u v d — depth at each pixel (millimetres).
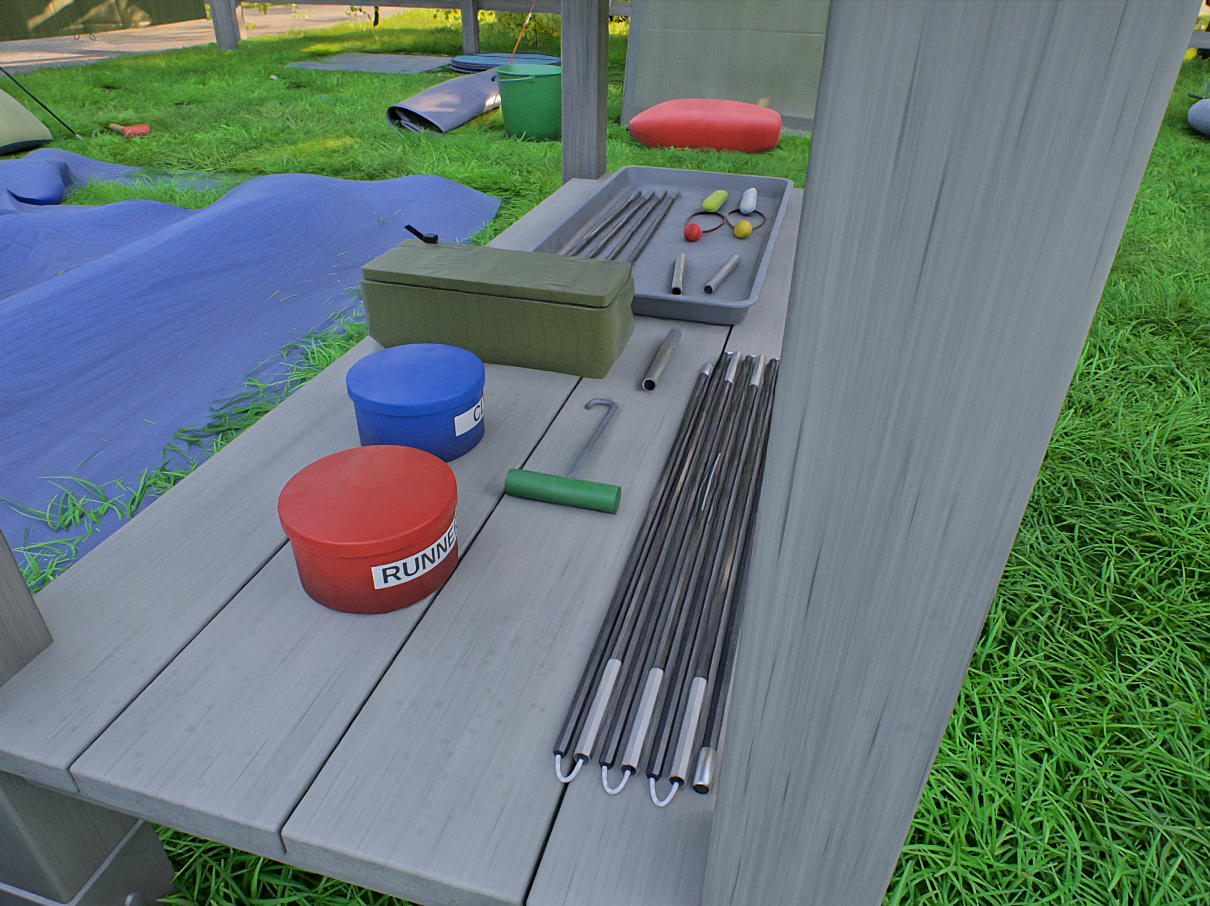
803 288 199
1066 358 191
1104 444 1265
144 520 614
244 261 1681
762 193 1443
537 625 528
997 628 889
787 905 329
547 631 524
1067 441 1249
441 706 470
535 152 2915
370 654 504
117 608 533
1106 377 1449
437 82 4456
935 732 261
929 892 655
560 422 753
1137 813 710
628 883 383
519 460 696
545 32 6451
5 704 463
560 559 585
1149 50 157
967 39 164
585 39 1414
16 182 2103
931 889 665
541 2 5491
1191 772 765
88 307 1355
